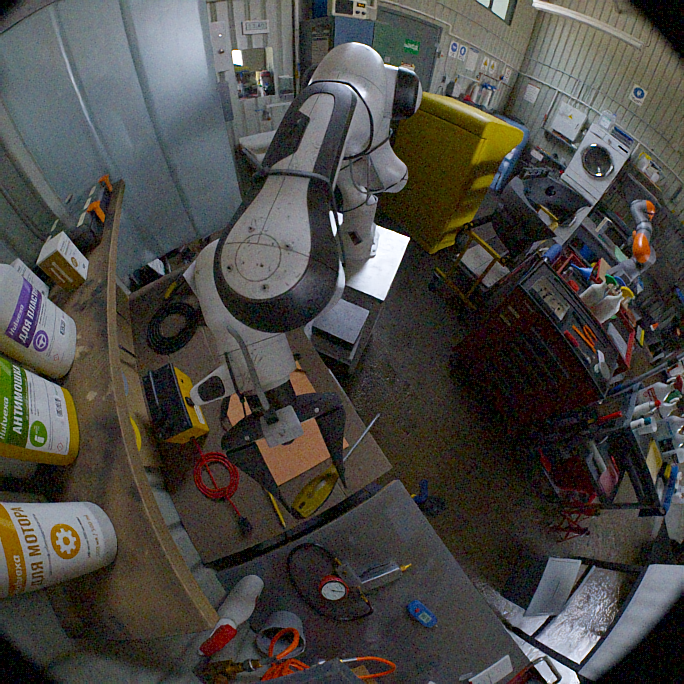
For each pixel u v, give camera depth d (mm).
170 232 1143
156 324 711
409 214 2117
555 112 1734
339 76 193
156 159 1320
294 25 930
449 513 1107
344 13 744
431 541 442
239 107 1339
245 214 157
